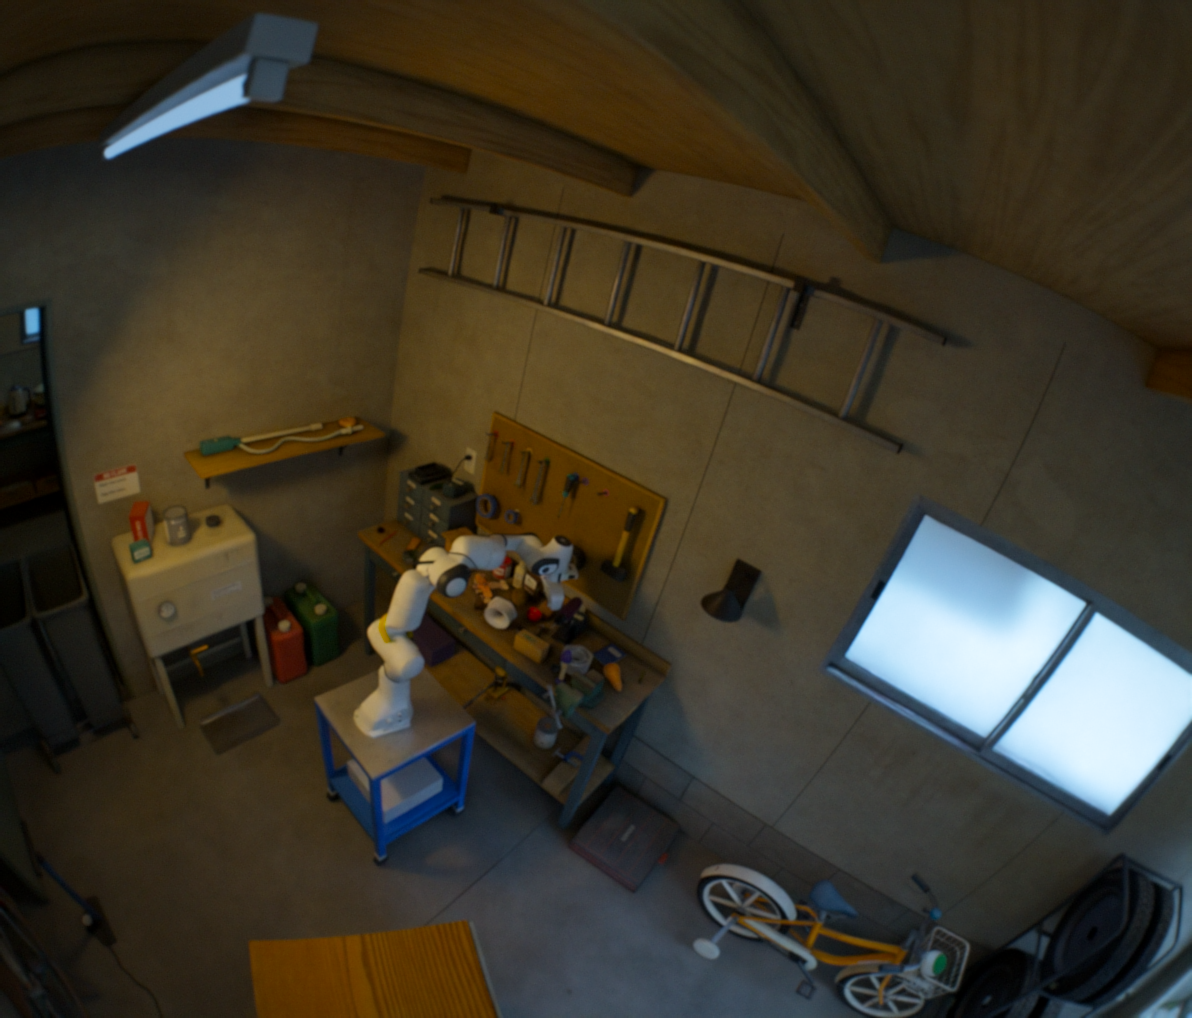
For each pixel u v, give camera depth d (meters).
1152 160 0.267
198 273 1.774
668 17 0.351
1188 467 0.992
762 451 1.815
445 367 2.617
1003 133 0.450
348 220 2.194
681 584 2.154
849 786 1.923
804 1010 1.732
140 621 1.862
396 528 2.780
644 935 2.005
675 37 0.370
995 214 0.786
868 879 1.959
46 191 1.085
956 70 0.365
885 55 0.406
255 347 2.144
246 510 2.475
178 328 1.814
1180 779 1.073
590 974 1.810
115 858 1.552
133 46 0.500
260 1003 0.899
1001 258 1.105
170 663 2.405
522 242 2.148
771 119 0.558
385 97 0.976
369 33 0.664
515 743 2.572
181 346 1.860
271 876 1.812
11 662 1.457
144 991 1.124
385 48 0.752
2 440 2.565
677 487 2.049
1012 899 1.555
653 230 1.809
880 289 1.442
